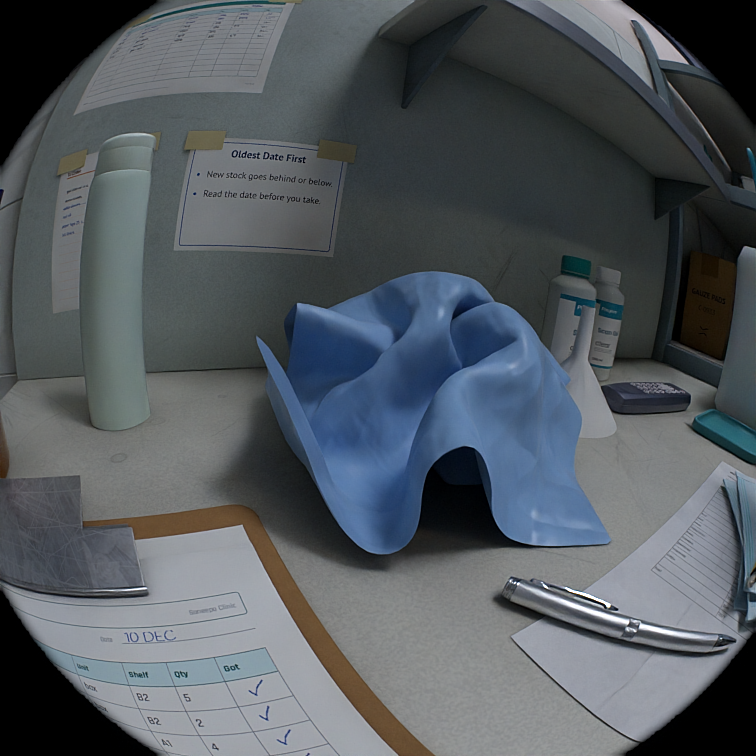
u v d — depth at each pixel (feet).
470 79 1.107
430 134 1.141
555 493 0.656
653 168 1.578
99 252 0.565
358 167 1.094
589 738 0.189
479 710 0.270
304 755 0.189
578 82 0.960
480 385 0.596
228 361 1.135
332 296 1.210
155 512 0.501
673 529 0.552
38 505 0.327
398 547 0.472
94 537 0.348
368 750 0.207
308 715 0.242
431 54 0.865
